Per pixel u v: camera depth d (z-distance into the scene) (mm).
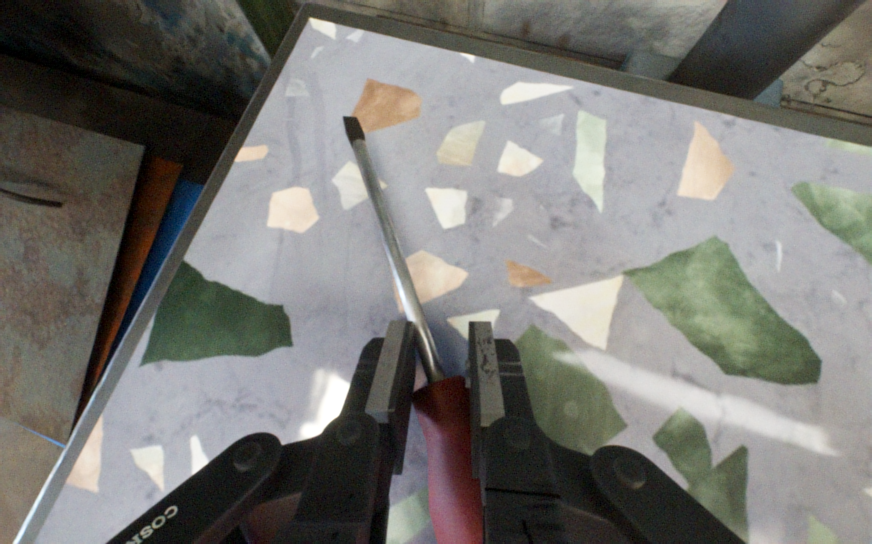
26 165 447
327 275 138
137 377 134
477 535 88
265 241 143
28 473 452
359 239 140
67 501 125
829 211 129
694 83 173
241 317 136
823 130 138
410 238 139
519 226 137
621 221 134
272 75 164
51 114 591
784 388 116
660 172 138
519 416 82
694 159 138
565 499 65
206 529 59
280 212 146
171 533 59
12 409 449
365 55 162
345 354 130
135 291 492
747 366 119
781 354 119
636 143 141
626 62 206
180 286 141
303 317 134
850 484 109
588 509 64
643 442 116
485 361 93
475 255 135
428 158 147
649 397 119
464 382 107
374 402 82
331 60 163
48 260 442
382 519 78
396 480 118
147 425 129
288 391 128
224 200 149
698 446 114
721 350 121
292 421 126
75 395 435
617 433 117
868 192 130
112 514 123
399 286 123
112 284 463
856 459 110
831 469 110
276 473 69
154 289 143
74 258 436
